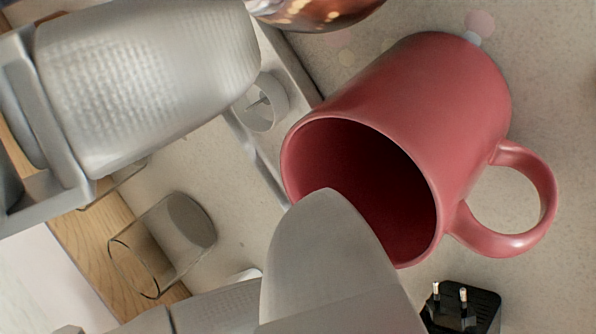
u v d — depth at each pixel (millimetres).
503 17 243
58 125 68
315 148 264
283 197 404
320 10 219
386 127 199
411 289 389
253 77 81
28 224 72
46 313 531
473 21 253
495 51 255
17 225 71
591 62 229
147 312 99
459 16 257
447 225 214
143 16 69
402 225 263
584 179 261
